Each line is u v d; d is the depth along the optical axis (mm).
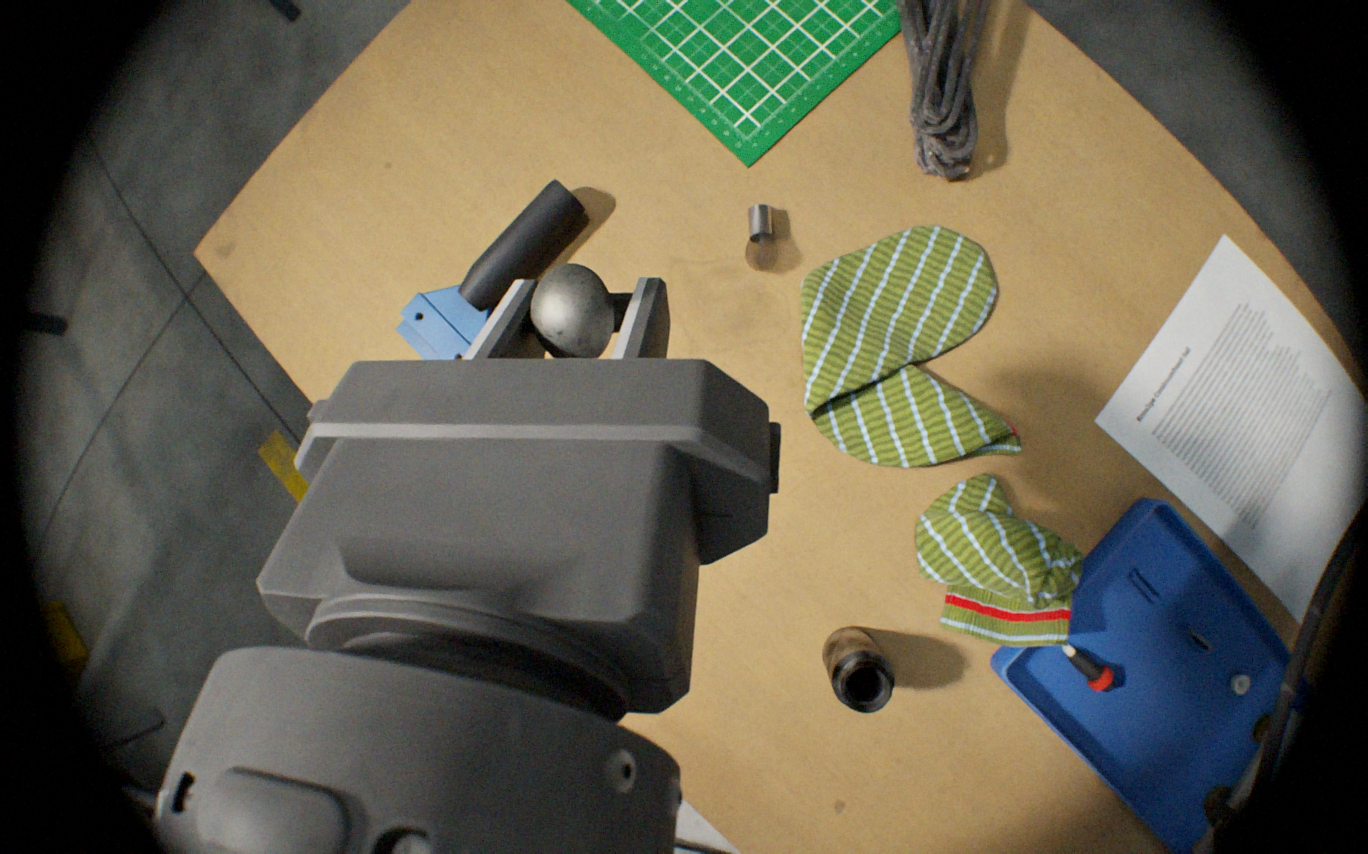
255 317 447
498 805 69
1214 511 375
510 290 191
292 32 1344
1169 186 385
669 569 107
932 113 364
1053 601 358
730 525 143
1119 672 375
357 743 67
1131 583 376
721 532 145
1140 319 385
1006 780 383
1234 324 377
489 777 70
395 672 74
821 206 408
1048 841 378
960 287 392
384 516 114
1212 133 1130
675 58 419
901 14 383
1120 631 376
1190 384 379
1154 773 369
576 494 114
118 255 1375
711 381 132
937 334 393
